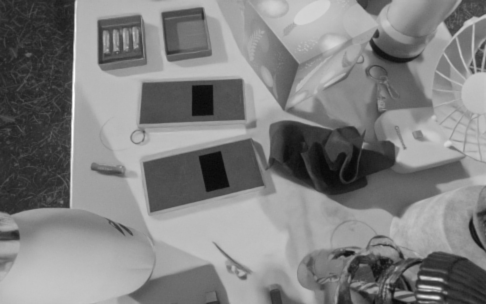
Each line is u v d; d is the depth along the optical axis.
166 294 0.345
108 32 0.466
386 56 0.459
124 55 0.464
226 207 0.383
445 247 0.277
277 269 0.357
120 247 0.234
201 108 0.421
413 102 0.445
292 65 0.346
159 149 0.410
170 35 0.479
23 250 0.148
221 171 0.389
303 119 0.431
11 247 0.137
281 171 0.402
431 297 0.180
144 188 0.380
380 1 0.518
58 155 1.146
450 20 1.431
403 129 0.399
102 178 0.394
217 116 0.418
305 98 0.434
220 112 0.421
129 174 0.396
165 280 0.350
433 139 0.395
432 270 0.190
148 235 0.369
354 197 0.391
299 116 0.433
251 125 0.426
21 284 0.155
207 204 0.384
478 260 0.269
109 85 0.446
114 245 0.223
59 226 0.178
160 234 0.369
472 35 0.306
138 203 0.383
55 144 1.162
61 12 1.402
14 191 1.092
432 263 0.195
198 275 0.353
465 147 0.349
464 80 0.317
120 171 0.387
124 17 0.475
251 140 0.407
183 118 0.416
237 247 0.366
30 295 0.164
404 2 0.392
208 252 0.363
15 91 1.244
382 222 0.380
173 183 0.382
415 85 0.456
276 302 0.339
